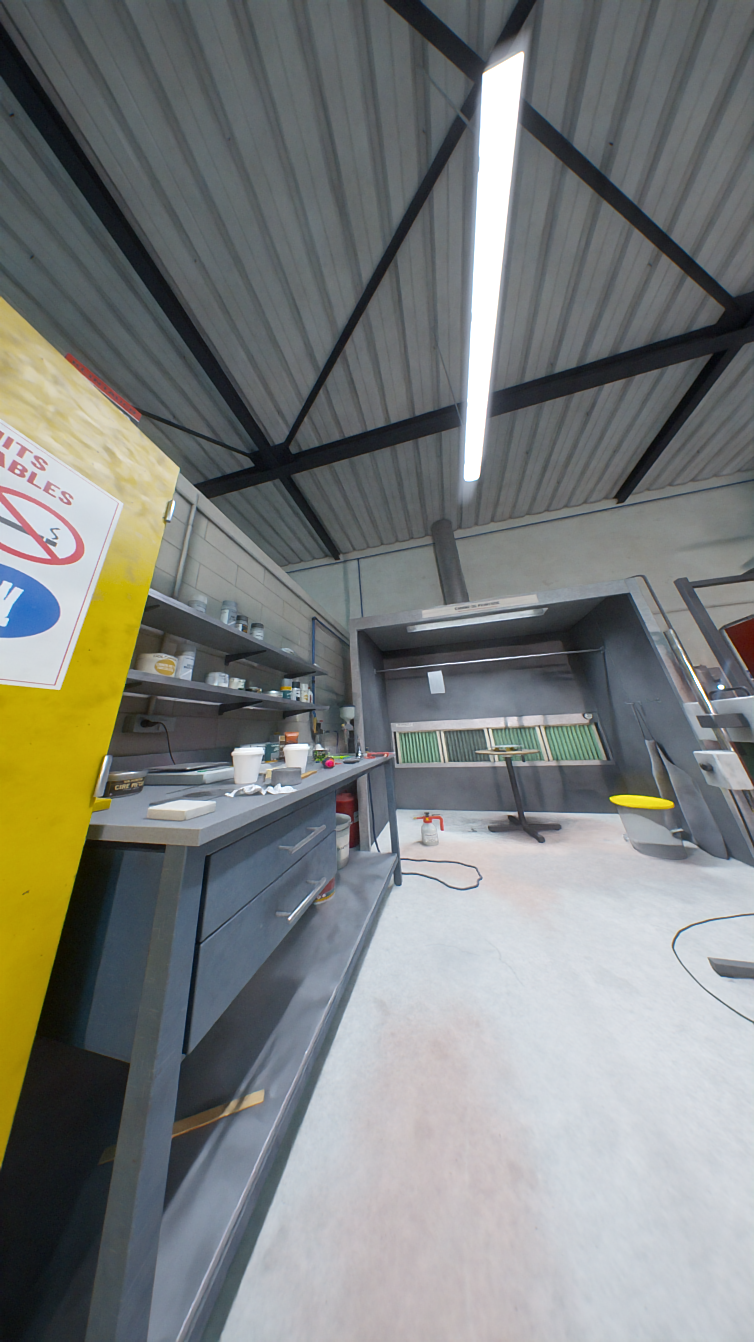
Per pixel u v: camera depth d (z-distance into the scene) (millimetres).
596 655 2749
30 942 356
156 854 469
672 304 2183
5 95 1385
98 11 1234
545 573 3920
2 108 1422
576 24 1294
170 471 691
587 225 1835
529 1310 406
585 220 1813
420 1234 471
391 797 1694
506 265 1978
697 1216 476
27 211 1688
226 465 3302
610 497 4018
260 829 578
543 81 1406
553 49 1340
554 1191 508
